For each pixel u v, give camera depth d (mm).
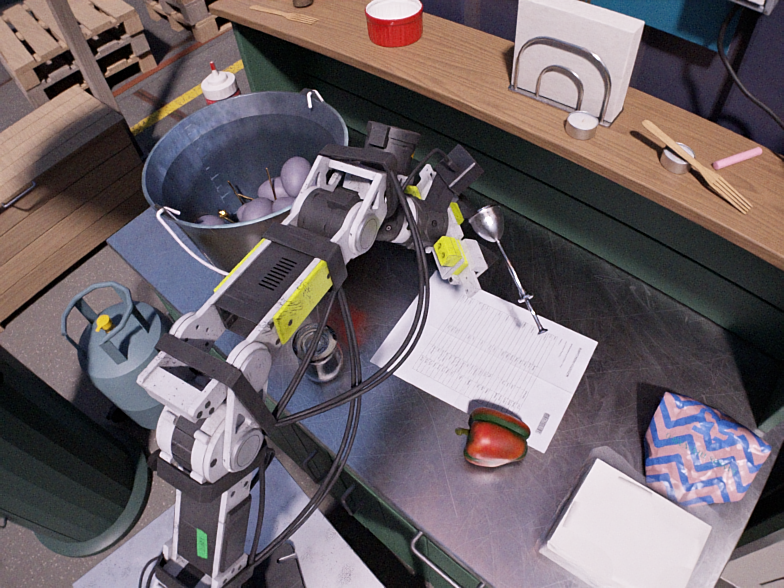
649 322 839
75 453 1344
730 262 732
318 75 1127
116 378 1433
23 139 2029
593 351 816
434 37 791
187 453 441
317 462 1183
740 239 532
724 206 551
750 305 752
